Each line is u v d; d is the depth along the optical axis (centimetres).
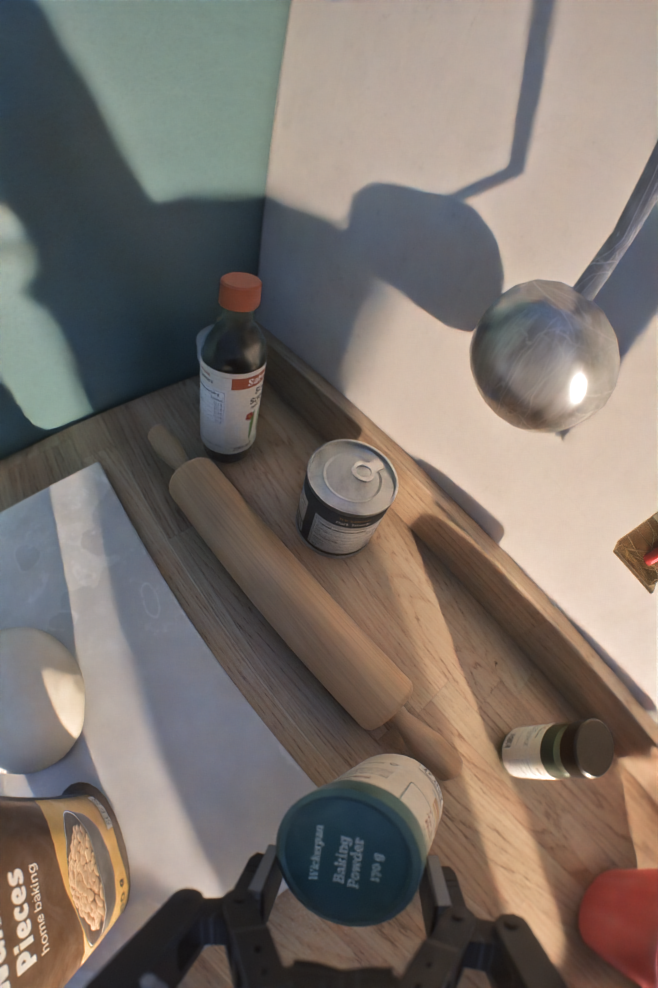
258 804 20.7
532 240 18.4
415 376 31.5
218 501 30.5
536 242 18.3
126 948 5.9
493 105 15.0
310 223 31.6
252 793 21.1
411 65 16.4
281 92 24.7
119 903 13.3
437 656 31.0
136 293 33.2
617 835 21.6
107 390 39.2
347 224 28.5
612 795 24.1
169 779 20.6
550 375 14.8
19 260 22.8
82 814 14.9
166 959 6.1
